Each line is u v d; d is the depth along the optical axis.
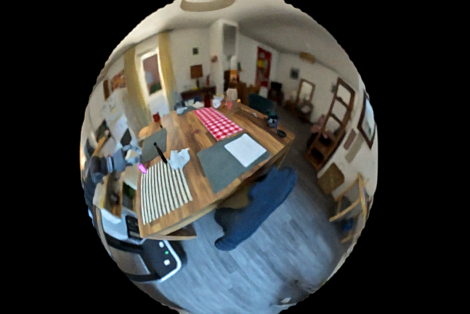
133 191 0.881
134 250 0.244
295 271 0.365
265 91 3.585
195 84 1.982
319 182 1.060
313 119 2.637
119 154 0.169
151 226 0.256
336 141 0.787
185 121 0.858
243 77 2.605
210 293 0.298
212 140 0.639
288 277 0.338
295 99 3.073
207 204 0.362
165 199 0.357
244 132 0.697
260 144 0.607
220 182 0.431
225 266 0.574
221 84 1.847
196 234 0.802
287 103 3.247
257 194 0.319
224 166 0.492
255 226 0.268
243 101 2.090
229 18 0.633
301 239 0.648
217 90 2.087
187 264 0.540
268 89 3.413
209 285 0.386
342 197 0.657
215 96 1.242
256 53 2.120
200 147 0.593
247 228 0.250
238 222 0.262
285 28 0.537
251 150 0.564
